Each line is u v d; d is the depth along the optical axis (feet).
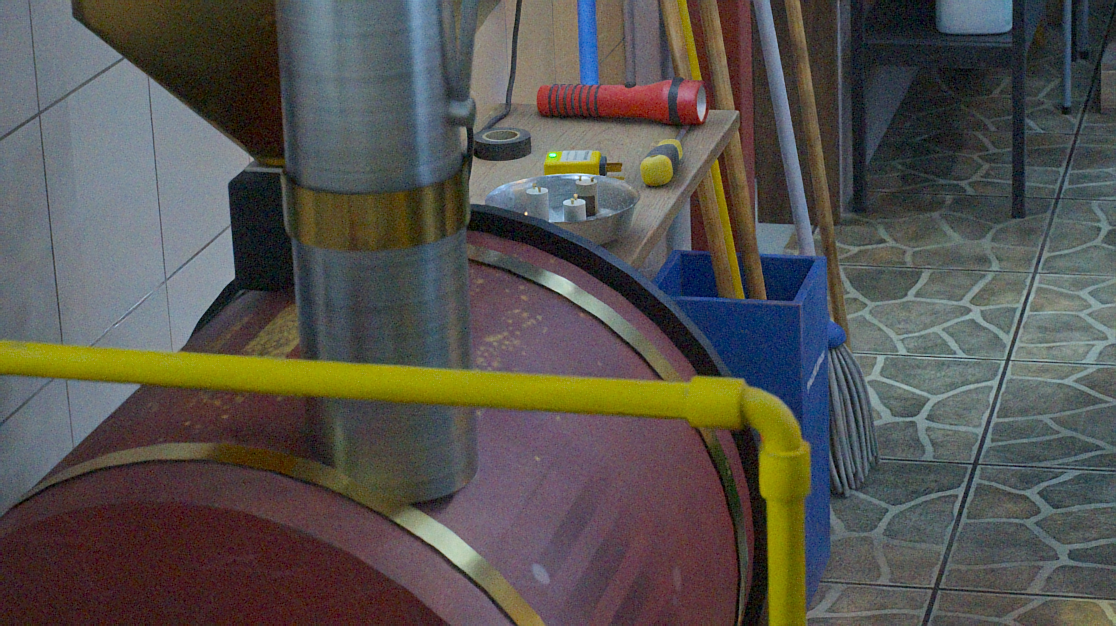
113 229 7.163
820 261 12.840
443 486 4.778
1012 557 13.205
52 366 4.146
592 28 11.039
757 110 17.971
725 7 12.897
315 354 4.732
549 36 11.212
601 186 9.123
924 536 13.479
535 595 4.804
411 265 4.653
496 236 5.912
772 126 17.976
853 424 13.949
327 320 4.690
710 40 12.540
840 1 17.992
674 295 12.938
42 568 4.740
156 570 4.684
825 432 13.040
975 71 21.497
